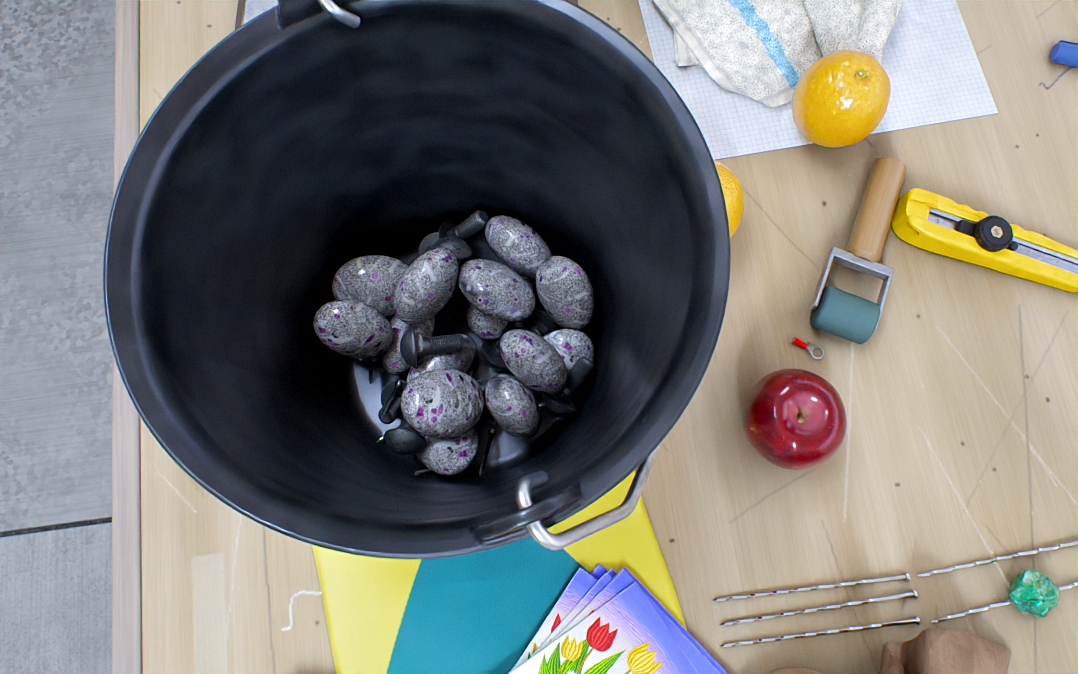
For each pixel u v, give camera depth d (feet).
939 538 1.969
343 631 1.902
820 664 1.891
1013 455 2.025
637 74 1.338
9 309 4.840
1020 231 2.122
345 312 1.772
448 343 1.851
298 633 1.905
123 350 1.197
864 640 1.905
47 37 5.352
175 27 2.351
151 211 1.290
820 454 1.796
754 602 1.928
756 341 2.102
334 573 1.937
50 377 4.729
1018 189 2.222
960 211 2.120
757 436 1.834
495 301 1.831
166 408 1.181
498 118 1.661
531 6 1.368
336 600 1.920
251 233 1.578
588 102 1.473
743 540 1.967
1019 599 1.886
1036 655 1.898
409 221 2.018
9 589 4.407
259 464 1.240
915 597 1.911
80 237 4.967
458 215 2.047
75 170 5.090
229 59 1.337
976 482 2.006
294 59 1.410
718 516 1.982
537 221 1.971
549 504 1.048
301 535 1.117
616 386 1.598
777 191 2.217
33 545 4.471
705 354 1.191
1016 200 2.213
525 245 1.898
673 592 1.929
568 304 1.854
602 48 1.354
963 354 2.095
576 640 1.867
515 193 1.905
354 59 1.477
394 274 1.881
